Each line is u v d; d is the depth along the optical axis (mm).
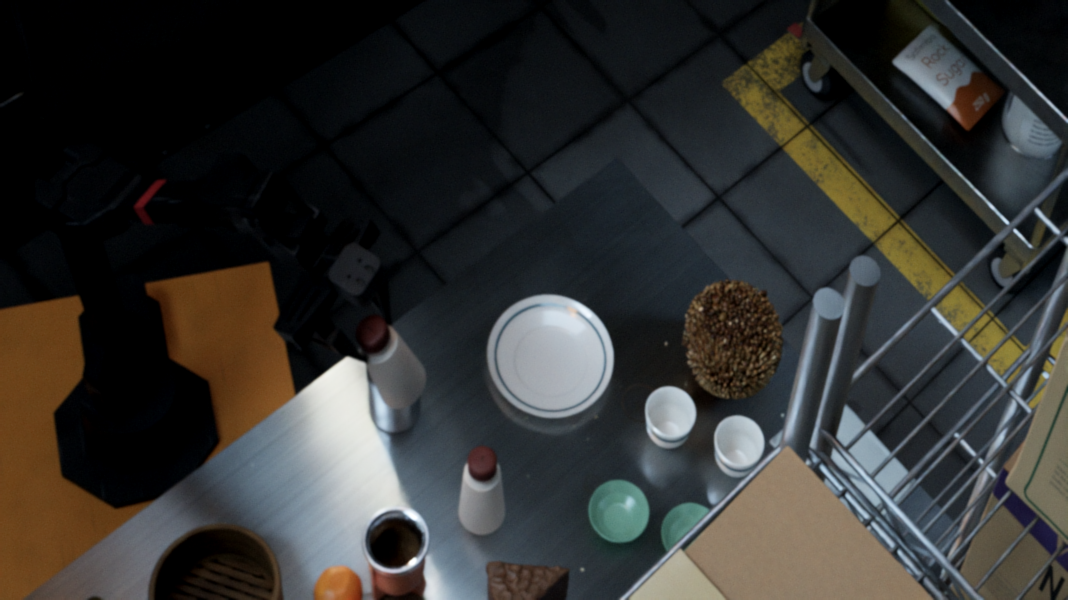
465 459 2192
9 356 2257
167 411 2192
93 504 2189
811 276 3541
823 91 3754
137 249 3125
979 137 3638
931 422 3441
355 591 2013
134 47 3114
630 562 2186
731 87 3741
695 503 2231
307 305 1829
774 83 3783
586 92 3616
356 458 2149
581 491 2217
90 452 2208
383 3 3593
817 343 1210
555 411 2249
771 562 1033
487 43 3606
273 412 2325
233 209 1761
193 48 3385
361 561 2082
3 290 3009
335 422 2166
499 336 2283
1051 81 3322
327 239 1812
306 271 1825
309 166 3323
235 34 3451
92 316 2058
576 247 2408
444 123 3468
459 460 2189
